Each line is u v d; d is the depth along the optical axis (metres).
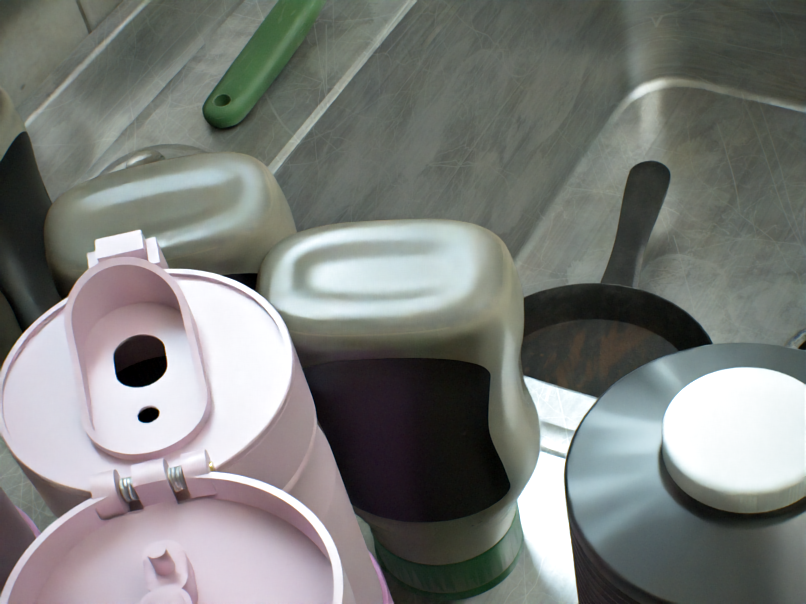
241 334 0.385
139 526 0.348
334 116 0.816
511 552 0.587
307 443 0.388
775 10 1.094
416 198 0.927
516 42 0.987
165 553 0.327
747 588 0.403
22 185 0.565
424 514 0.541
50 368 0.385
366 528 0.620
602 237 1.090
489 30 0.948
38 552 0.337
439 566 0.569
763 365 0.450
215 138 0.798
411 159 0.907
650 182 1.060
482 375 0.476
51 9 0.758
